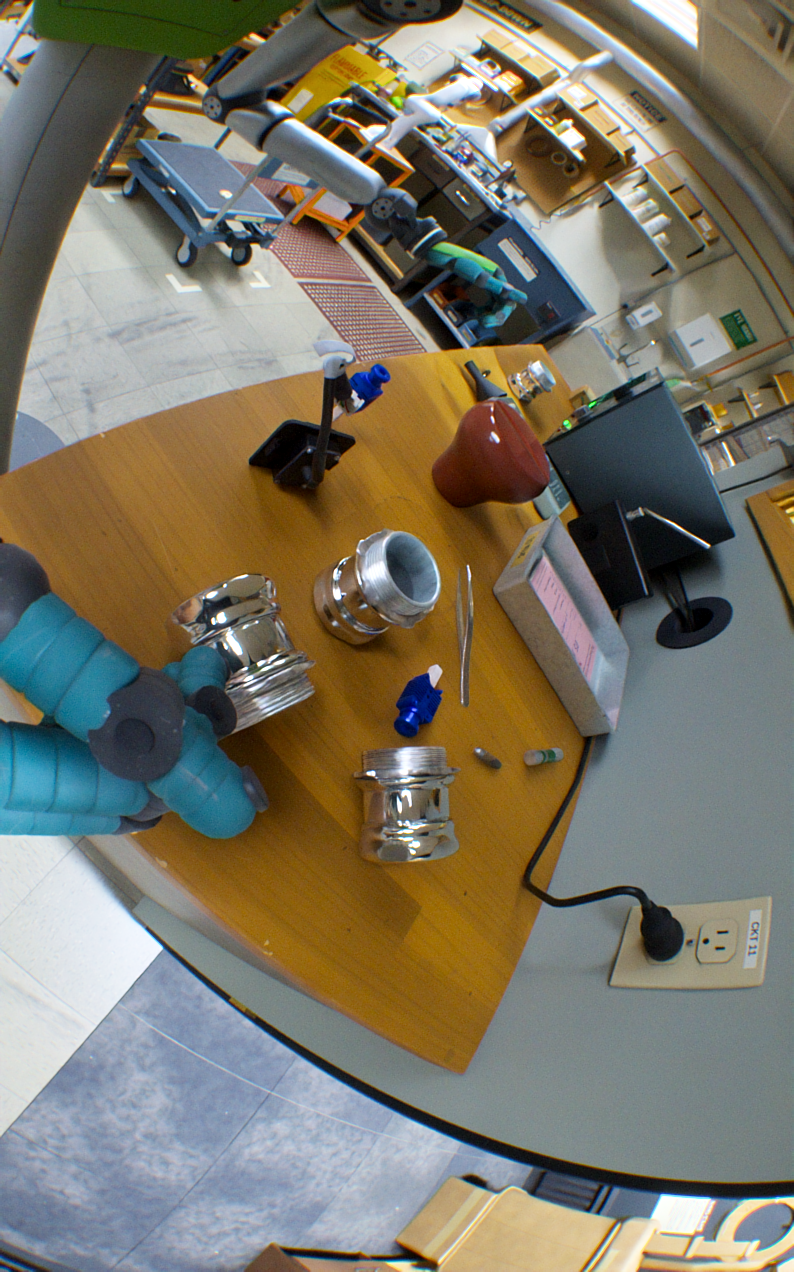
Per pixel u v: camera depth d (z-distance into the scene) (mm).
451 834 241
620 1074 195
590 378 2401
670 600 657
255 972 488
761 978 186
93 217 1134
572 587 553
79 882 784
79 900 769
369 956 241
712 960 221
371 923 250
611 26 887
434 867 295
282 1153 764
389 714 307
